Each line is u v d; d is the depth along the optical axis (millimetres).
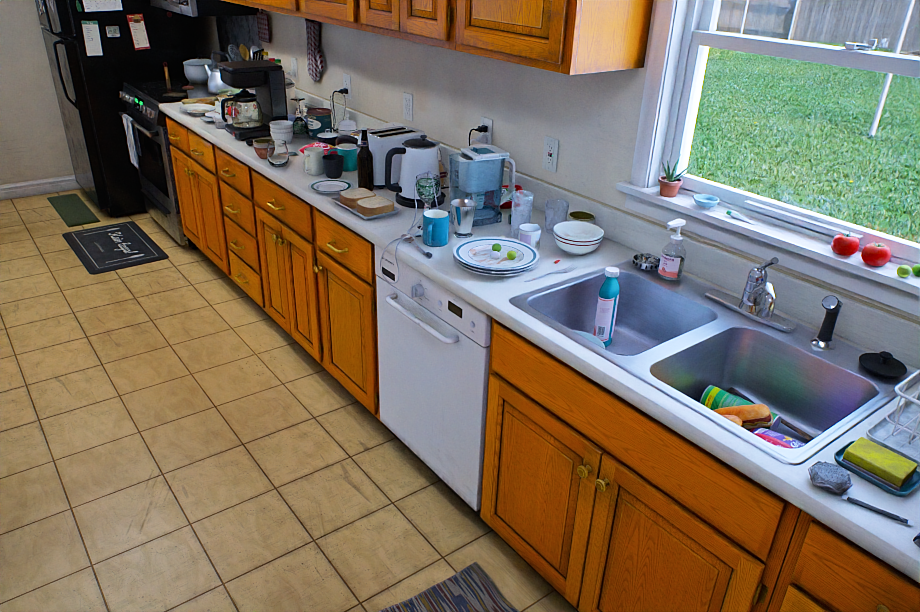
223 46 4663
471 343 2032
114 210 4803
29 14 4802
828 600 1283
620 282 2103
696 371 1756
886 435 1404
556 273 2060
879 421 1425
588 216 2329
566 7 1826
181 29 4620
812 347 1713
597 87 2216
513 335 1858
